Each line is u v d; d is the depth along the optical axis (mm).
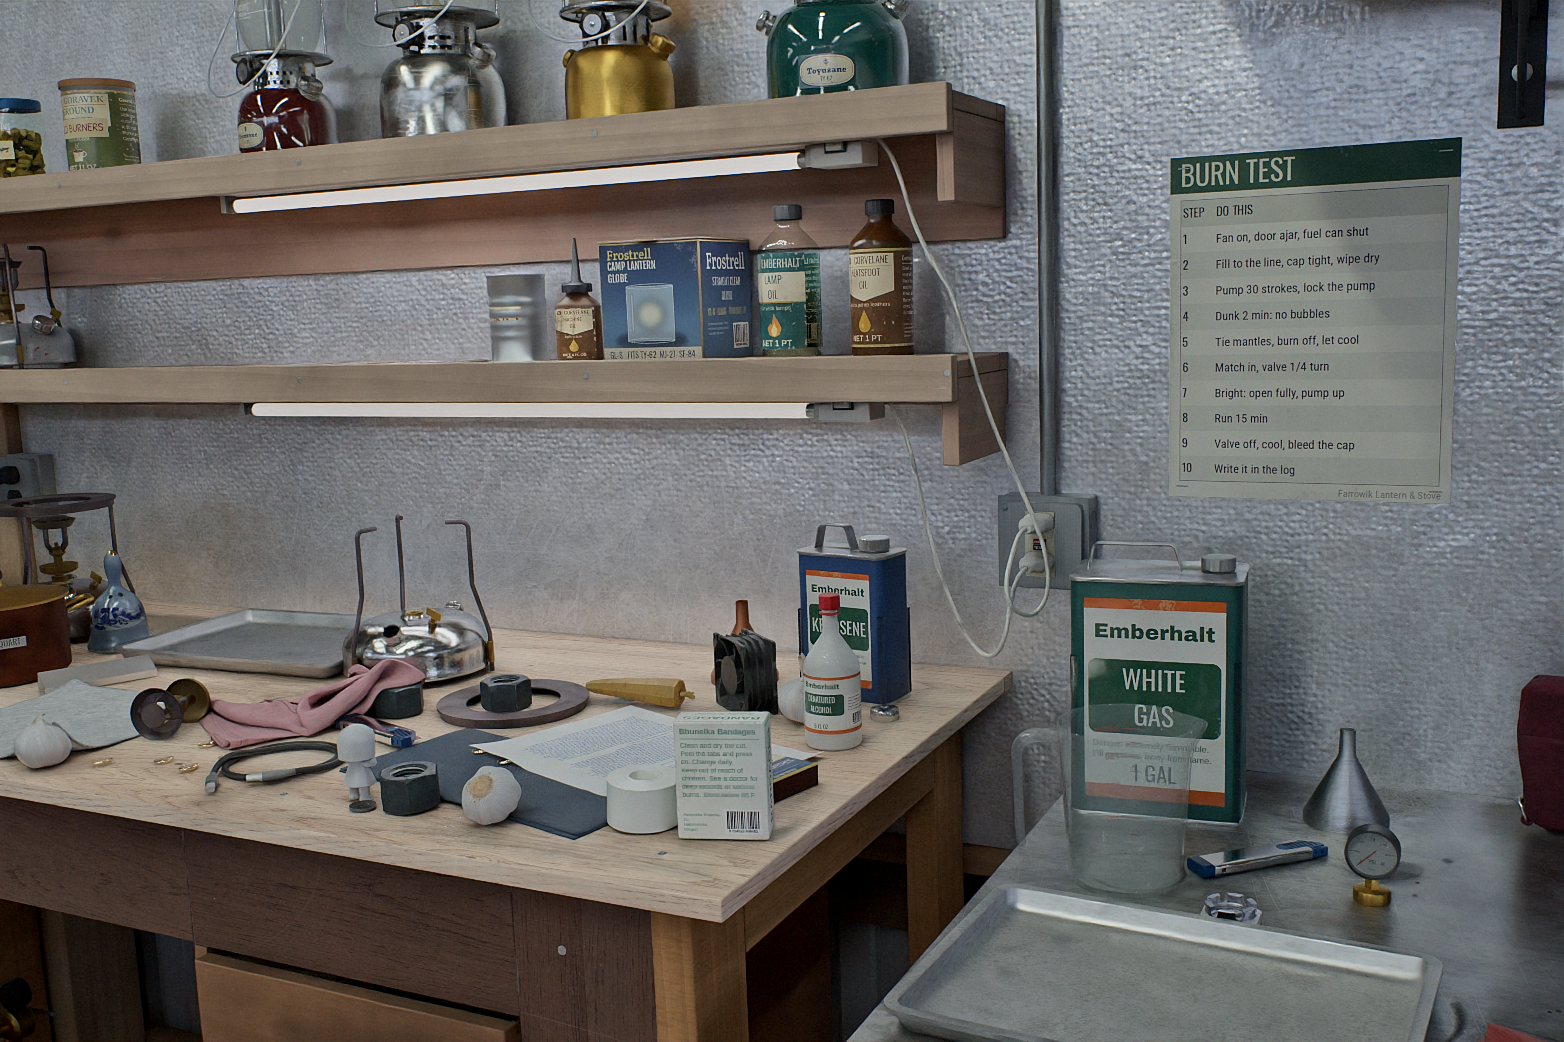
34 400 2129
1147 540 1633
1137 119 1569
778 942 1679
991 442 1627
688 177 1801
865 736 1491
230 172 1896
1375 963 1129
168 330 2250
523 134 1690
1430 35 1434
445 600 2090
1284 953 1160
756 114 1558
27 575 2151
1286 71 1497
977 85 1639
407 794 1299
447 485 2057
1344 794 1429
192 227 2178
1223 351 1564
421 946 1306
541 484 1985
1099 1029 1061
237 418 2214
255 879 1388
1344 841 1406
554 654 1887
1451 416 1476
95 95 2074
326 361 2120
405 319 2045
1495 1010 1075
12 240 2354
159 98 2185
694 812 1216
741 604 1706
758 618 1868
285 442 2179
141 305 2267
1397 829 1431
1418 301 1473
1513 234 1429
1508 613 1482
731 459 1850
